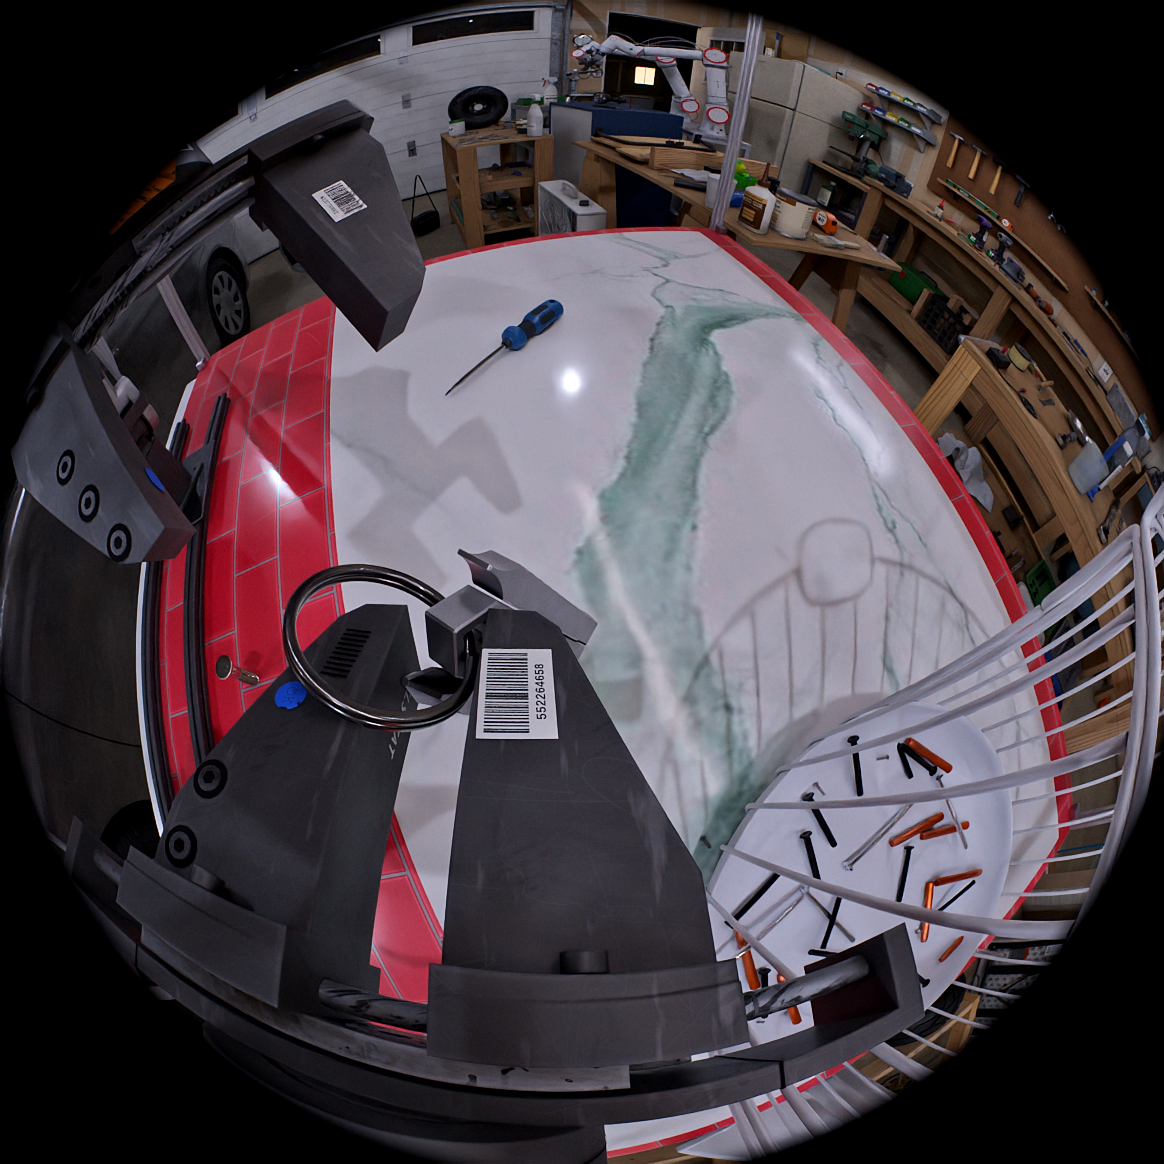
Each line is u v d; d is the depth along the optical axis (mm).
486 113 1391
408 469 418
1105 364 683
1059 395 1147
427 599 100
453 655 92
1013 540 768
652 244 638
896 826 292
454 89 1585
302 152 55
